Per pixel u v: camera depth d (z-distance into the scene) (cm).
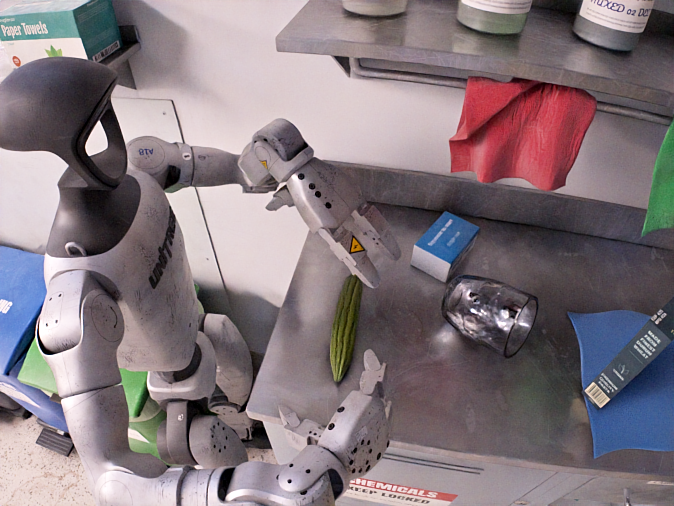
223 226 103.9
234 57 71.2
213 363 81.8
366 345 64.9
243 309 129.4
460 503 77.4
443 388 60.1
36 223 119.5
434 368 62.3
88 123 37.3
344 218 53.4
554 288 72.1
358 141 79.1
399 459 63.9
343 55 43.9
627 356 49.1
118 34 67.5
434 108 71.1
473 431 55.8
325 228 52.8
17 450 135.0
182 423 74.4
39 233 123.0
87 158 40.1
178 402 76.8
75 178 45.8
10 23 60.0
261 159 52.8
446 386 60.3
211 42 69.8
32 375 90.3
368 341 65.4
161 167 60.5
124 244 48.6
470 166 55.0
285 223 98.8
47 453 135.4
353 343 62.1
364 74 48.5
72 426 40.0
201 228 105.4
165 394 74.3
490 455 53.6
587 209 76.7
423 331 66.5
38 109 35.2
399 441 55.2
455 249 71.3
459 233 73.8
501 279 73.5
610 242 79.8
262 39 67.9
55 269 45.3
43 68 35.8
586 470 52.2
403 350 64.3
